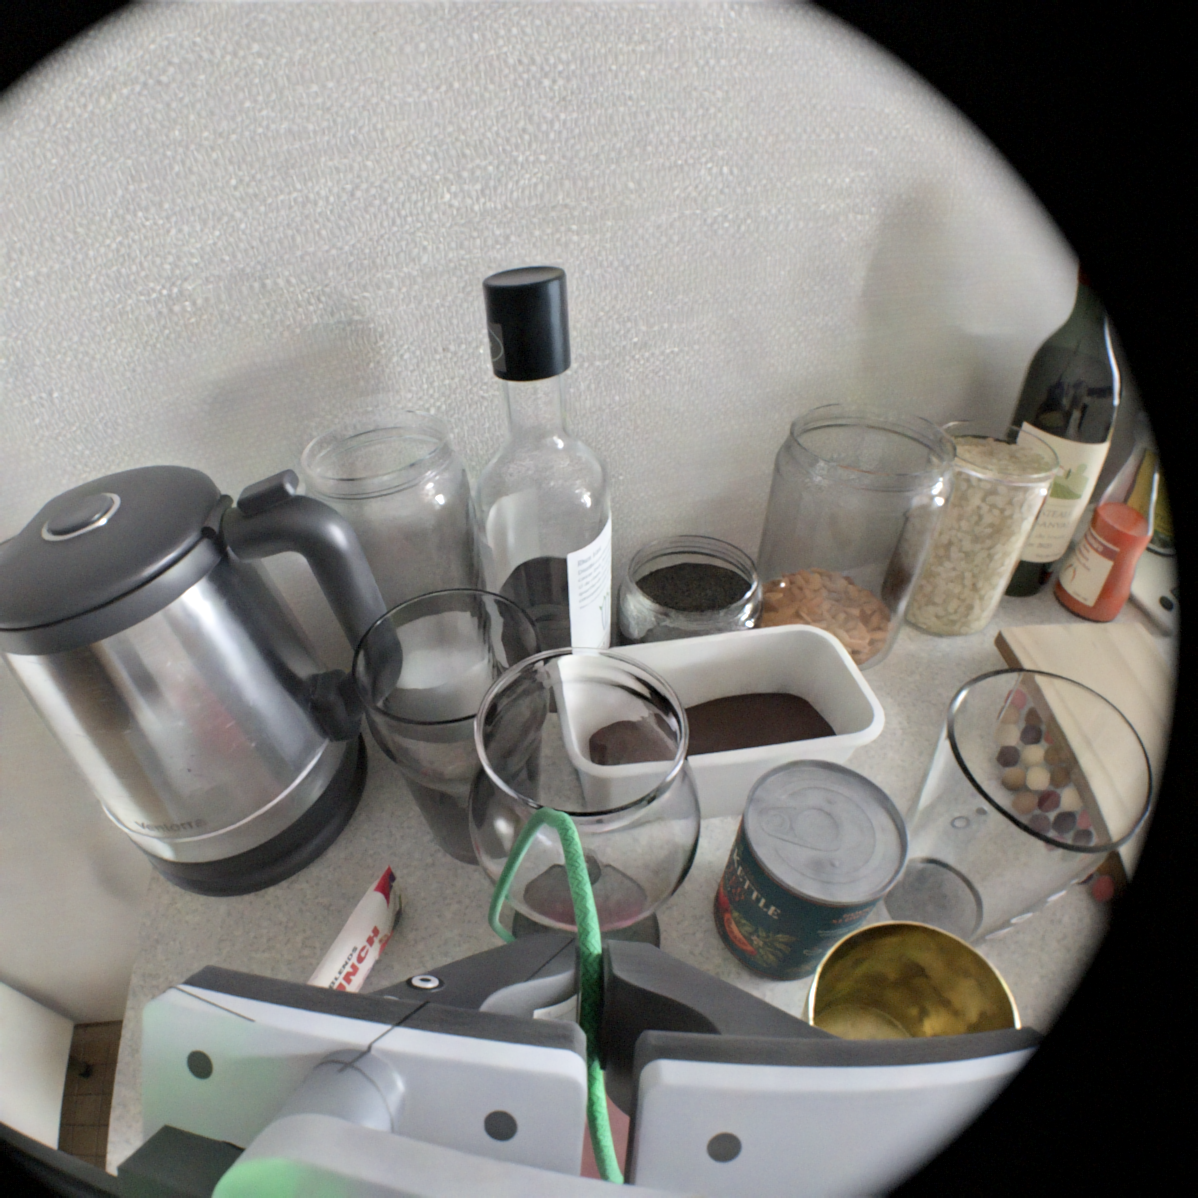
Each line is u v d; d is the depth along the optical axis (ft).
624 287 1.115
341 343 1.106
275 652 1.036
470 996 0.279
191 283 0.996
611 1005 0.322
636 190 1.006
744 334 1.205
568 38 0.841
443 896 1.145
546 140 0.938
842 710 1.088
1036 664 1.192
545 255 1.059
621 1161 0.734
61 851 1.988
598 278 1.098
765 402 1.313
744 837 0.828
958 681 1.315
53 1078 2.645
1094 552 1.293
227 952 1.114
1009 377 1.347
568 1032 0.183
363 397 1.178
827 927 0.775
